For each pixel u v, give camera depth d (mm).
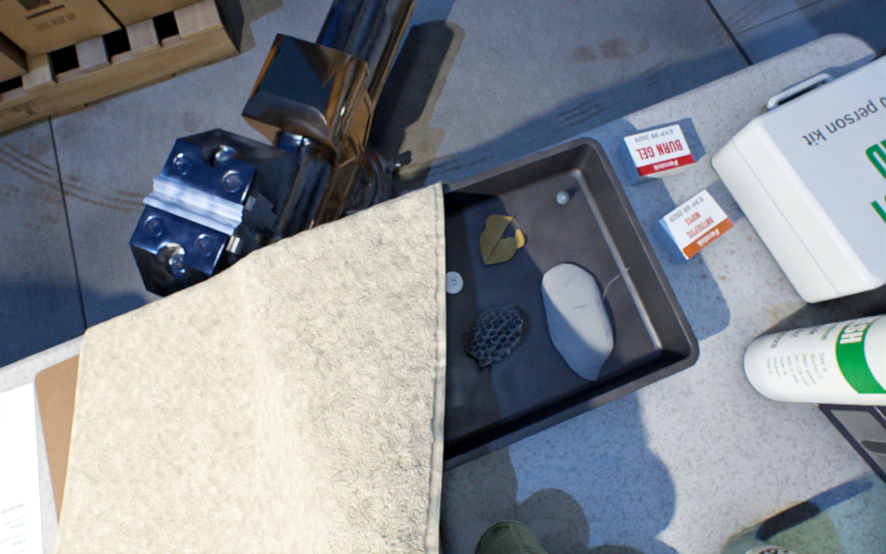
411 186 1296
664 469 408
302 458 313
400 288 374
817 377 346
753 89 512
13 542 397
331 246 400
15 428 421
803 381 361
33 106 1299
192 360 430
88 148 1338
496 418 417
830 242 393
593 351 421
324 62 872
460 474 408
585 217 468
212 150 729
